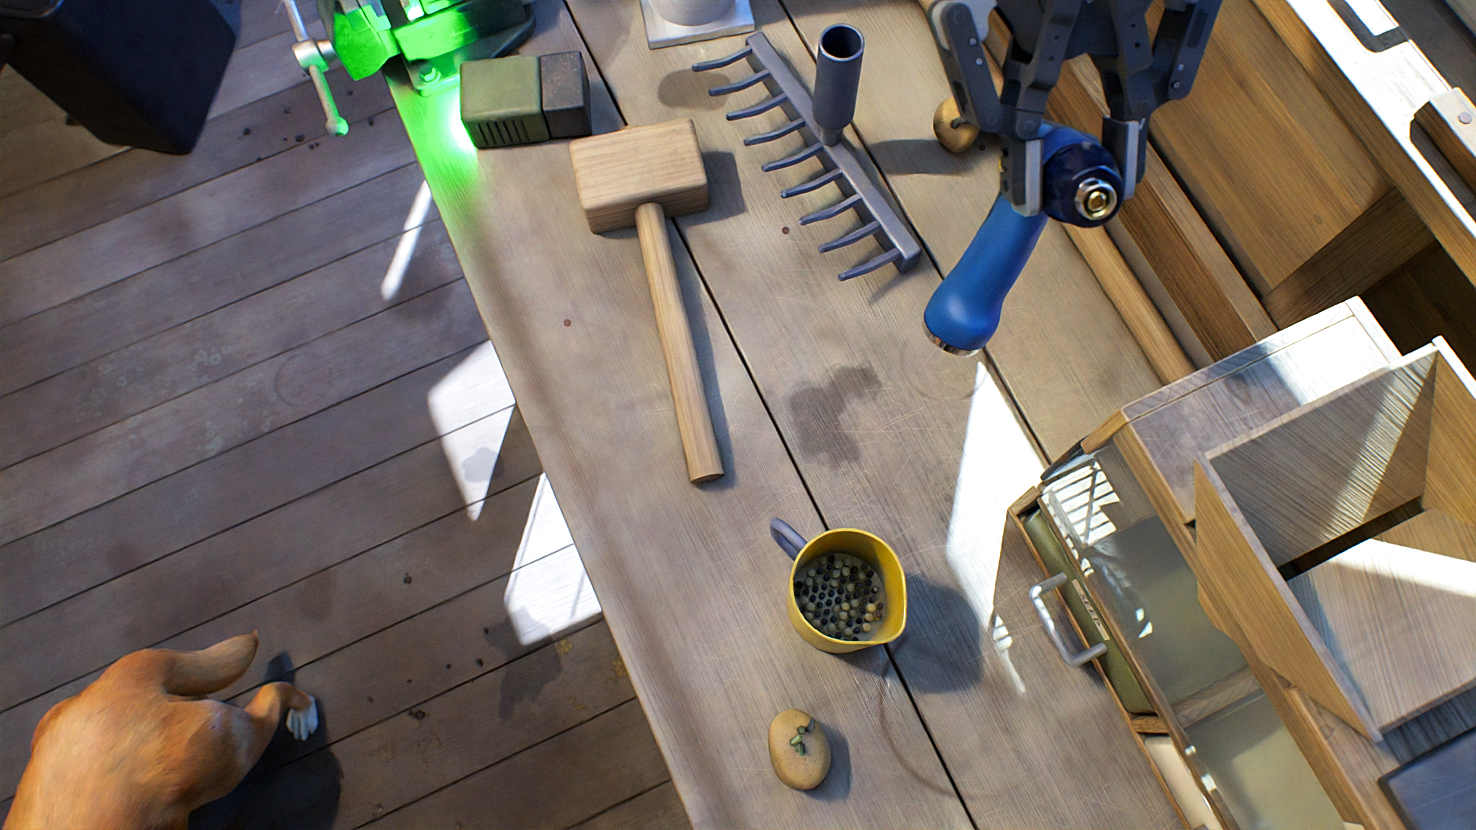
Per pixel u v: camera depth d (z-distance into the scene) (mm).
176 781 1210
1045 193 460
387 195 1890
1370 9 599
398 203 1884
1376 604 522
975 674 773
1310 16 598
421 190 1892
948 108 887
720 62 915
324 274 1840
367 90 1967
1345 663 496
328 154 1922
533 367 862
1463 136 550
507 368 862
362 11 846
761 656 781
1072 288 875
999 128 443
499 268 892
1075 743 756
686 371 821
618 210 863
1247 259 882
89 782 1133
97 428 1753
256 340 1801
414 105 949
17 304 1833
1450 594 512
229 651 1440
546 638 1623
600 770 1557
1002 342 860
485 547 1673
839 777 752
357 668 1613
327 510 1698
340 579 1660
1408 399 529
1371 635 506
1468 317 688
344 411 1754
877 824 741
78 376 1785
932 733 761
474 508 1694
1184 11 436
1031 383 848
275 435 1742
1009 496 817
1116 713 762
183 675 1314
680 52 962
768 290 880
